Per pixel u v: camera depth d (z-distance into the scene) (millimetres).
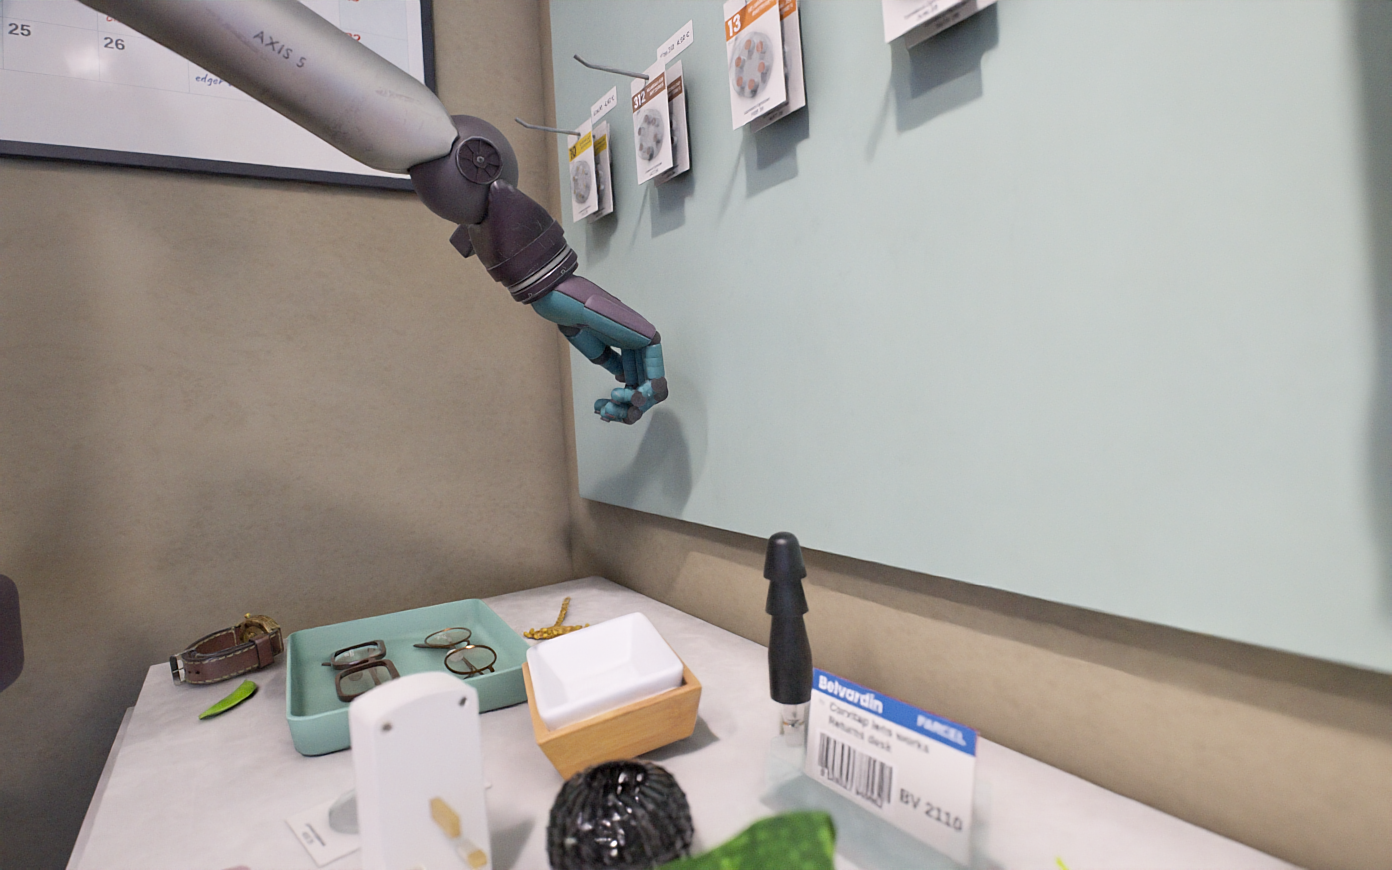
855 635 512
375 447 823
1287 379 273
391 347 835
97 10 390
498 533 899
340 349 805
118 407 692
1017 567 377
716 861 204
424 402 854
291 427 776
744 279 564
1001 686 413
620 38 713
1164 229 307
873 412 457
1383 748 269
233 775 425
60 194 672
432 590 852
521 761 426
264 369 763
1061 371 351
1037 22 350
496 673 494
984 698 423
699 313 620
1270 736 301
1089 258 336
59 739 658
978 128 381
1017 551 376
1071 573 352
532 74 941
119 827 373
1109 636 358
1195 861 300
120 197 698
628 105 706
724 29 567
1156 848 310
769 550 423
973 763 304
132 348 700
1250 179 280
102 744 676
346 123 442
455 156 469
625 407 577
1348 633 261
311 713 501
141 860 343
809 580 551
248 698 543
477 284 894
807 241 500
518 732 465
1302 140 265
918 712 330
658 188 666
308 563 780
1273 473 279
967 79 385
